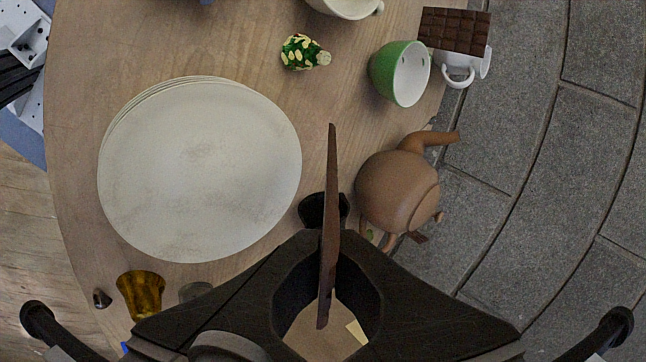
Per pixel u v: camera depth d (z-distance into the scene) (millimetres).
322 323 87
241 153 221
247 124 212
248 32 212
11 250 423
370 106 350
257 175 239
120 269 191
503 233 357
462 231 429
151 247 177
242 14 202
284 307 63
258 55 225
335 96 302
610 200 195
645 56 147
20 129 240
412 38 362
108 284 182
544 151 324
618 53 199
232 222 237
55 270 602
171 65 180
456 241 433
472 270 389
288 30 235
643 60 152
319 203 334
